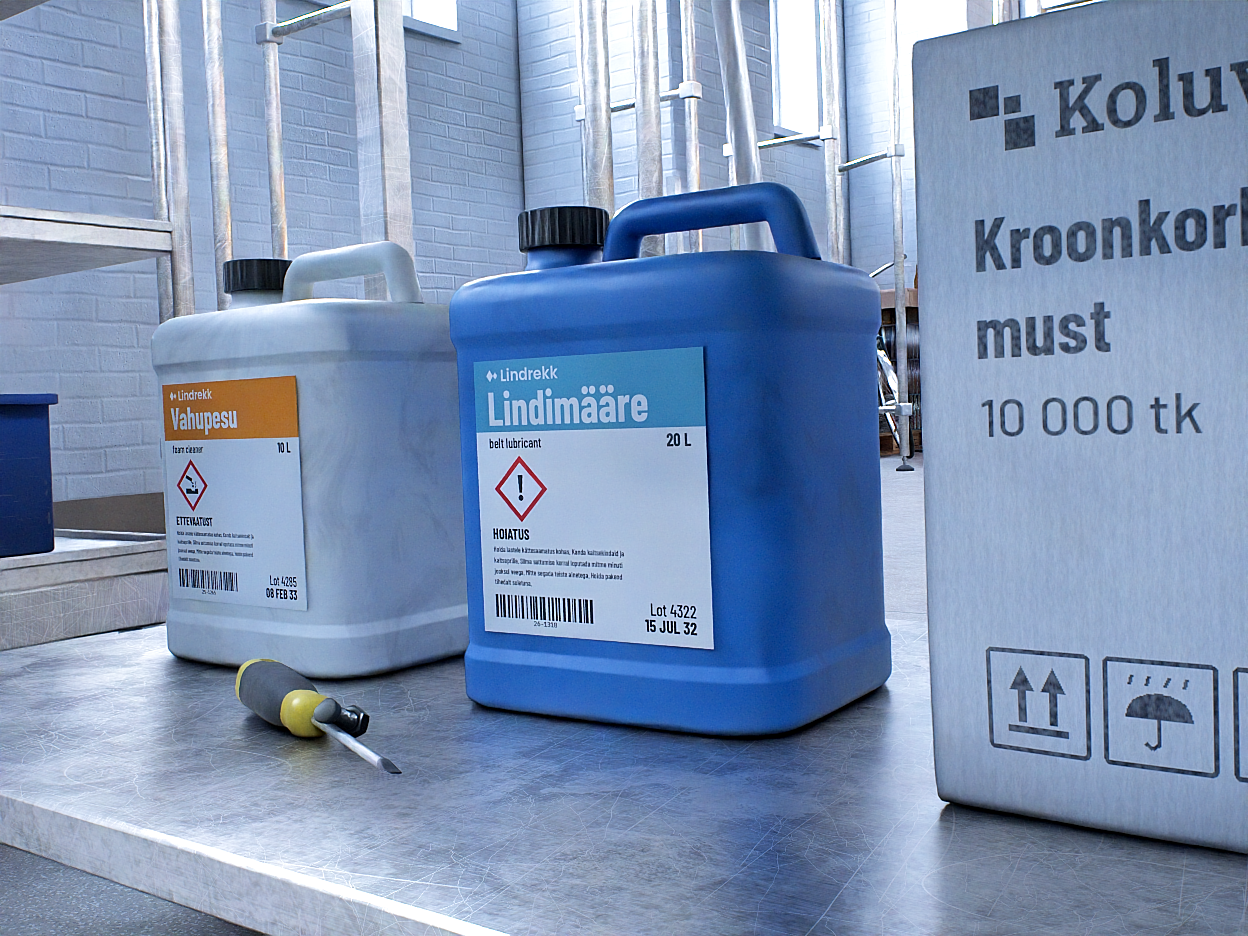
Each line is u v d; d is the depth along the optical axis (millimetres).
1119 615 508
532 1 6869
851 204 9981
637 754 663
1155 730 502
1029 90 517
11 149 3725
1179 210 486
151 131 3364
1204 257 482
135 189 4039
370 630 878
